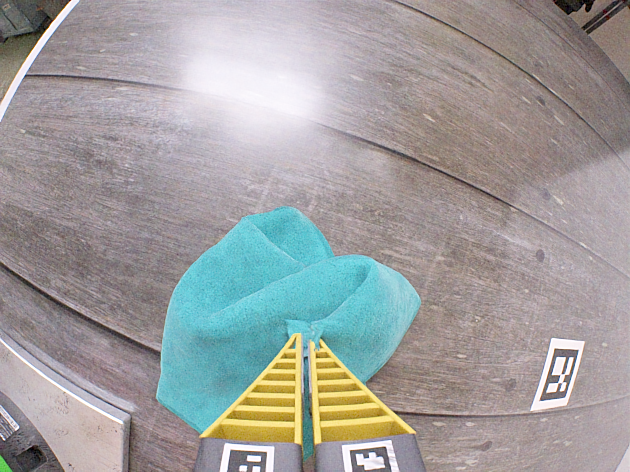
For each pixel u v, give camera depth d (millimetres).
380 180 217
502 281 224
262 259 168
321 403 113
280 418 105
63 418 143
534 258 233
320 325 150
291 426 96
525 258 231
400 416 199
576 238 247
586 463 227
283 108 213
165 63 203
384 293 161
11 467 71
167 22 208
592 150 273
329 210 209
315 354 142
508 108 249
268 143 208
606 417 239
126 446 159
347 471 76
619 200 276
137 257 186
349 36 230
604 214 263
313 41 224
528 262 231
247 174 203
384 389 200
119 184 189
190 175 197
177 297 156
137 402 172
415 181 221
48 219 175
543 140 253
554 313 231
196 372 165
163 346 165
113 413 158
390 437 89
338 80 222
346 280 167
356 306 155
